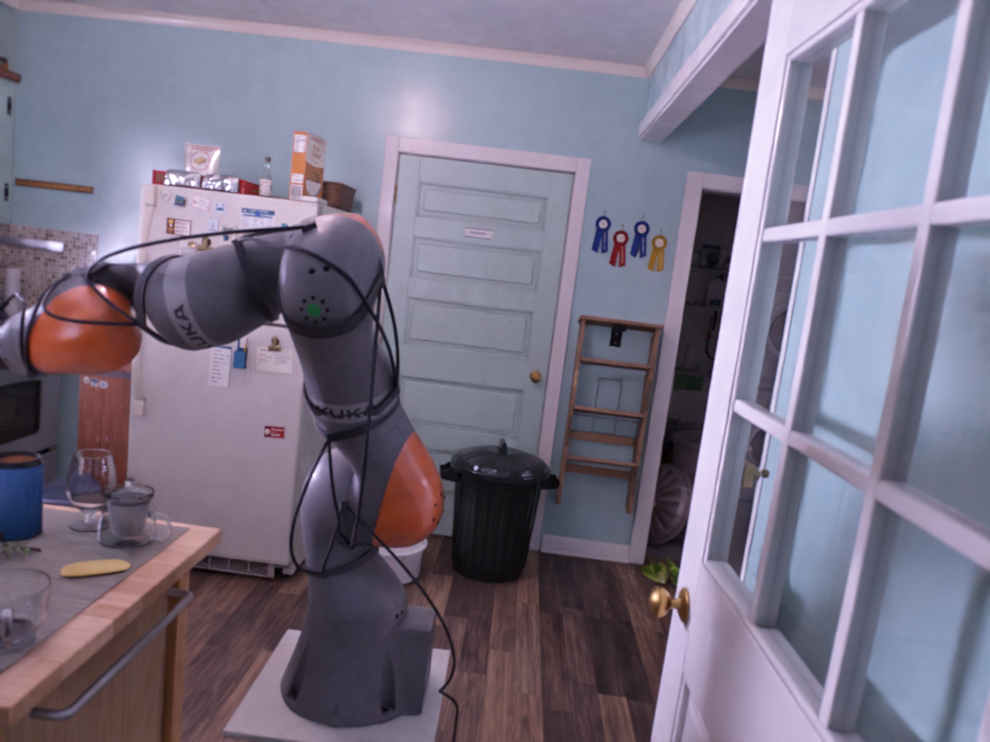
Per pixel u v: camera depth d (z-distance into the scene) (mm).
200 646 2672
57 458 4068
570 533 4002
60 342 1006
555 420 3902
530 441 3942
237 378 3087
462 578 3539
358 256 943
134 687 1368
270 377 3080
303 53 3708
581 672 2820
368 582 1217
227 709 2333
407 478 1138
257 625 2870
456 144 3724
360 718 1182
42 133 3820
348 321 927
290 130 3765
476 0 3007
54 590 1177
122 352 1038
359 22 3483
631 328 3777
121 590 1209
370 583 1218
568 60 3639
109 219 3868
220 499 3165
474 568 3514
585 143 3712
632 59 3544
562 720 2498
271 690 1251
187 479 3159
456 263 3832
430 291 3852
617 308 3822
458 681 2658
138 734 1406
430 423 3968
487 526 3461
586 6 2924
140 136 3801
